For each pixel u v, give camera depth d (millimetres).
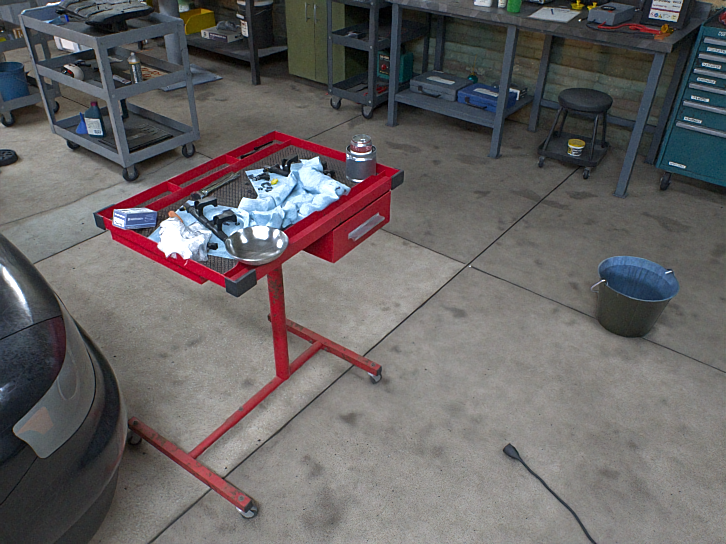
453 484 1972
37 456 1261
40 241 3115
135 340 2513
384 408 2232
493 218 3377
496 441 2117
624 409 2246
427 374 2379
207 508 1887
